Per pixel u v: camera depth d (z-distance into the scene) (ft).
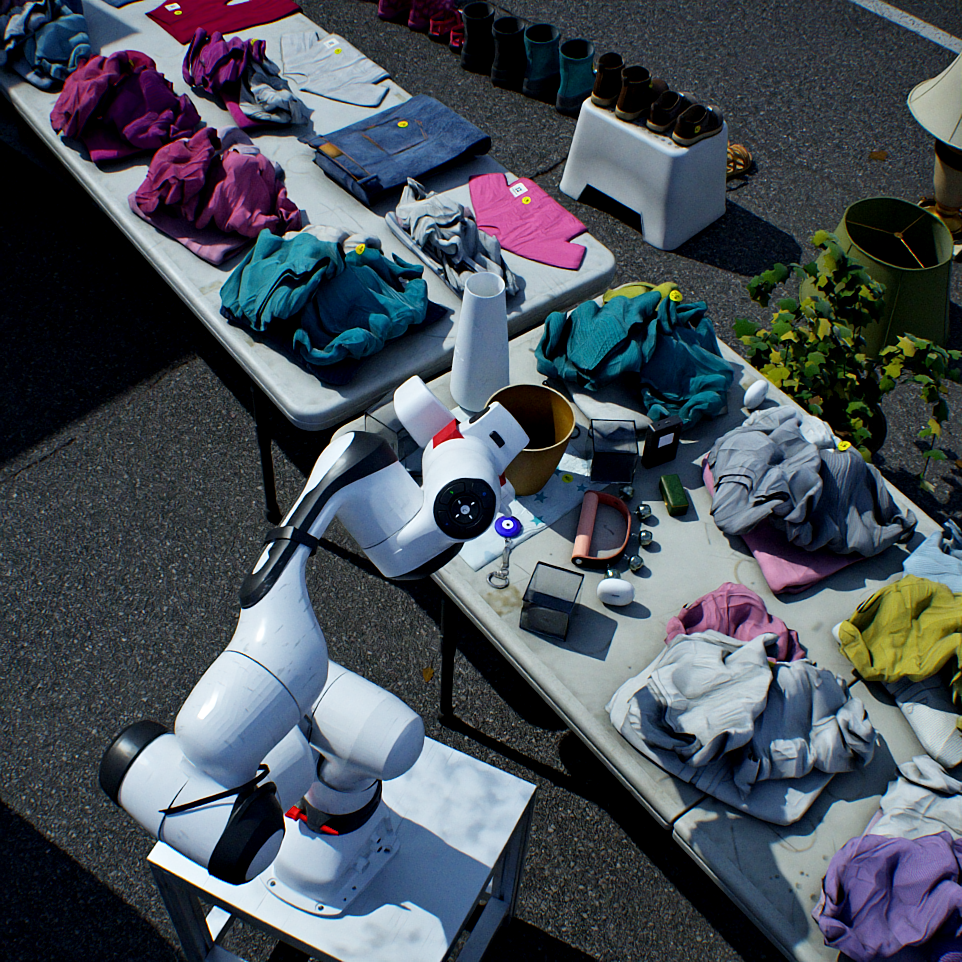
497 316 7.409
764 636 6.293
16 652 9.043
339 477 4.923
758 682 6.183
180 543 9.735
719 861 6.141
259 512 9.955
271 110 9.651
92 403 10.604
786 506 7.001
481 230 9.038
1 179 12.515
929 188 13.024
